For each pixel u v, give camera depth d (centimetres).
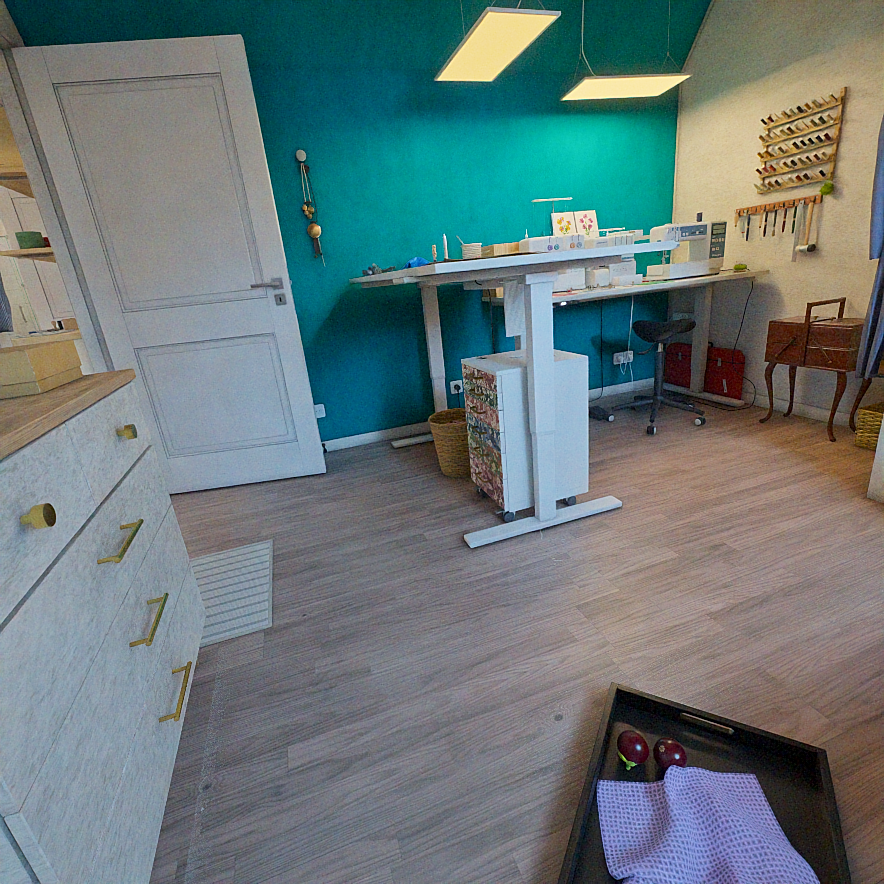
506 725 108.8
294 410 253.2
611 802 90.3
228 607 159.5
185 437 250.8
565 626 136.5
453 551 179.1
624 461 241.9
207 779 103.7
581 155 303.7
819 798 87.7
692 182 317.7
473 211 291.5
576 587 152.3
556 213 307.7
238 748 110.0
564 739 104.2
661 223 335.9
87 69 198.7
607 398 353.2
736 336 308.9
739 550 162.1
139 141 208.7
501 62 212.2
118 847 68.3
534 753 101.9
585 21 268.4
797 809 86.4
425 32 248.8
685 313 340.1
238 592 167.0
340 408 298.3
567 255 139.1
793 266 266.9
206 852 90.0
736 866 76.9
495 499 197.6
